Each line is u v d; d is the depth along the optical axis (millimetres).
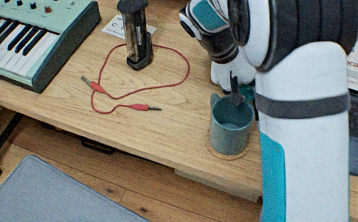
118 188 1582
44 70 892
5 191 1058
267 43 297
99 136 848
